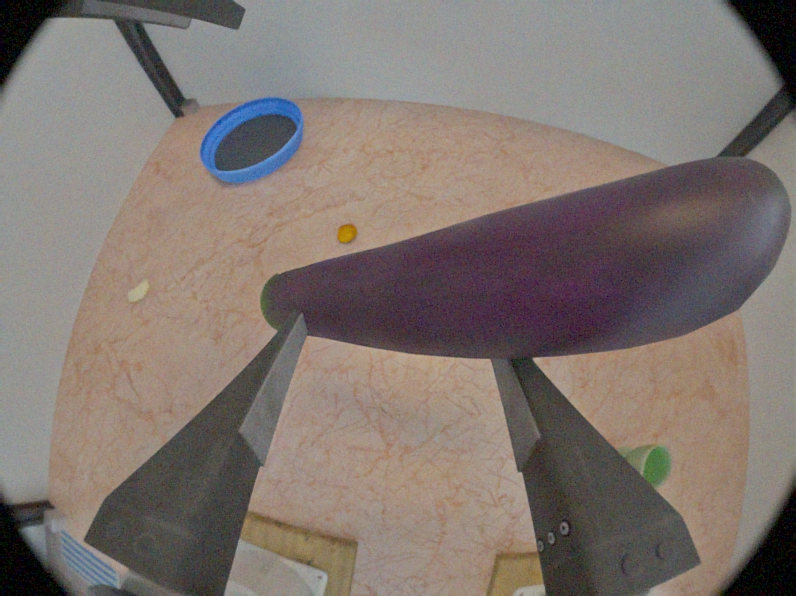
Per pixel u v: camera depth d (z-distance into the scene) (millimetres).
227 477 59
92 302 361
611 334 58
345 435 306
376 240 382
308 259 375
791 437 186
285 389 98
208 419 68
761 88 208
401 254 89
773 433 221
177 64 397
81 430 293
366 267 96
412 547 263
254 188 417
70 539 734
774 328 261
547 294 61
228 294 361
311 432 307
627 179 56
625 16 238
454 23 326
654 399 305
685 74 270
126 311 355
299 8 320
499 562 240
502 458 294
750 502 216
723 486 248
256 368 88
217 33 349
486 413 312
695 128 343
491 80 405
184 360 333
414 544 264
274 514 275
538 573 231
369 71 425
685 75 271
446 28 336
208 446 61
